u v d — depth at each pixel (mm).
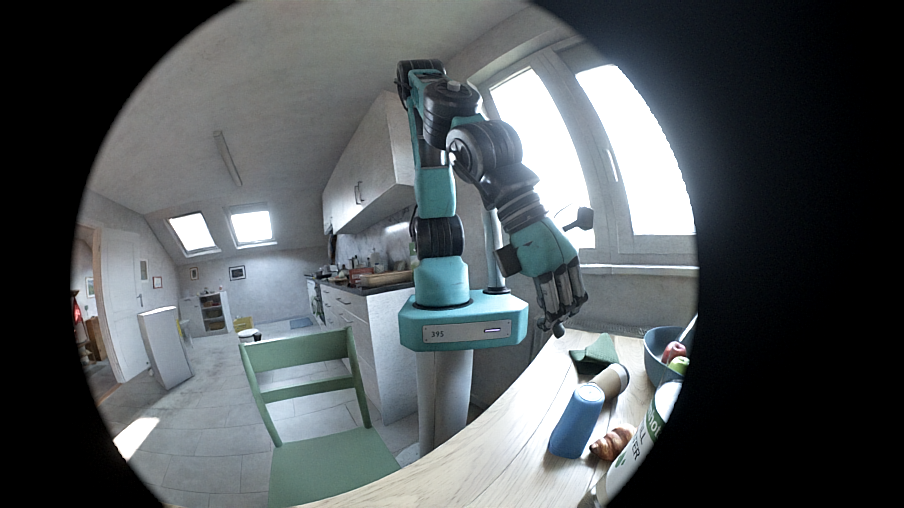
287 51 527
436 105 158
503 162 155
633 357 185
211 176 1599
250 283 3636
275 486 282
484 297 474
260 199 2643
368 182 1315
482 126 143
